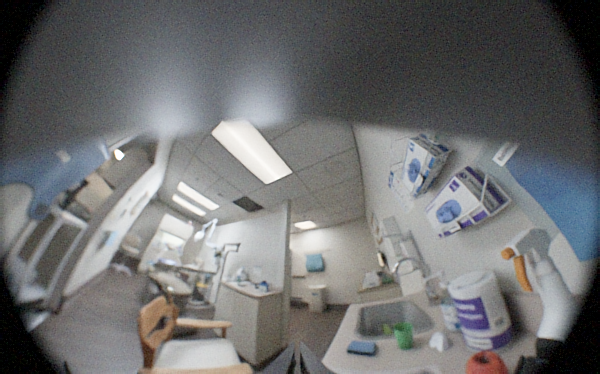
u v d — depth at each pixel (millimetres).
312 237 3424
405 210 558
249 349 373
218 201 2286
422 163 240
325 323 1110
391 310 308
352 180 1774
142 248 1457
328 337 735
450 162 179
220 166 1503
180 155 1283
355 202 2327
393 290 771
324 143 1281
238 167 1532
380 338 133
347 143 1272
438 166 195
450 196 152
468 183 103
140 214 1749
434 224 224
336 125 1111
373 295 856
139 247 1384
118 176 473
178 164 1413
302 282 2545
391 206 804
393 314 285
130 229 1310
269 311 746
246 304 744
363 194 2093
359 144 1159
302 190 1948
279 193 2009
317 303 1756
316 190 1955
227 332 526
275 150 1342
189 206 2640
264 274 1321
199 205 2524
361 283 1346
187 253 2759
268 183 1797
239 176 1672
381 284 995
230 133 1135
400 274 400
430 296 184
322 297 1838
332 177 1715
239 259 1732
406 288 593
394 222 769
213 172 1591
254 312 660
